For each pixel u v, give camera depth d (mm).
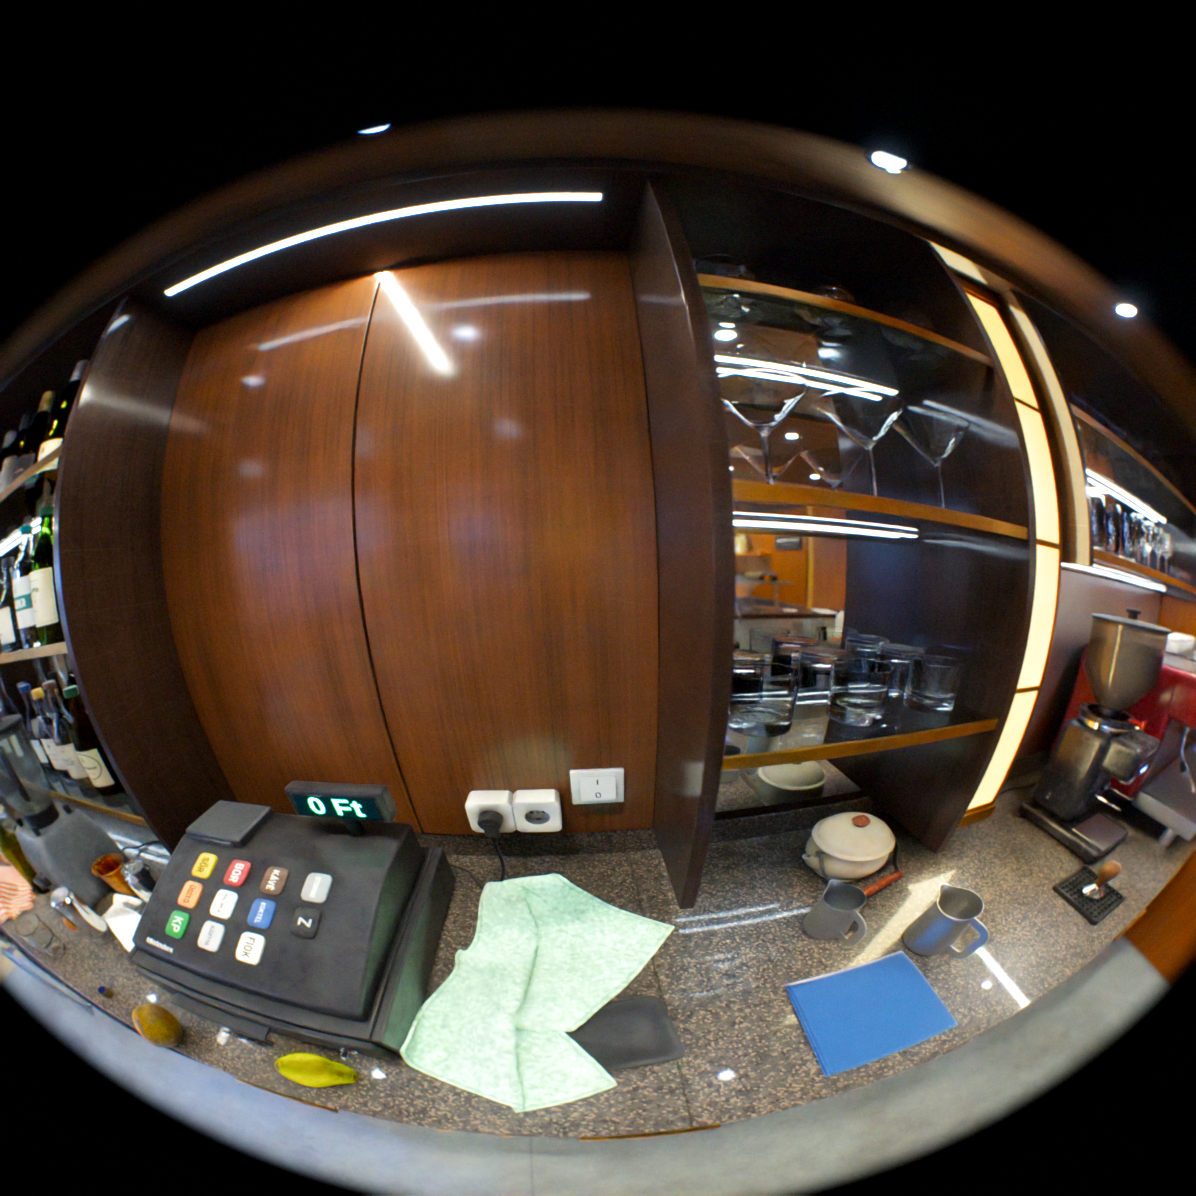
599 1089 223
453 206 204
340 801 483
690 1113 174
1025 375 299
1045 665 468
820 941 446
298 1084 157
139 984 212
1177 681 342
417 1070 235
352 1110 138
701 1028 319
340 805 486
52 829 324
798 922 497
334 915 370
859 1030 253
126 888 393
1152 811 350
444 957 457
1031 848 501
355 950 329
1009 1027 366
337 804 485
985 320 263
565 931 523
